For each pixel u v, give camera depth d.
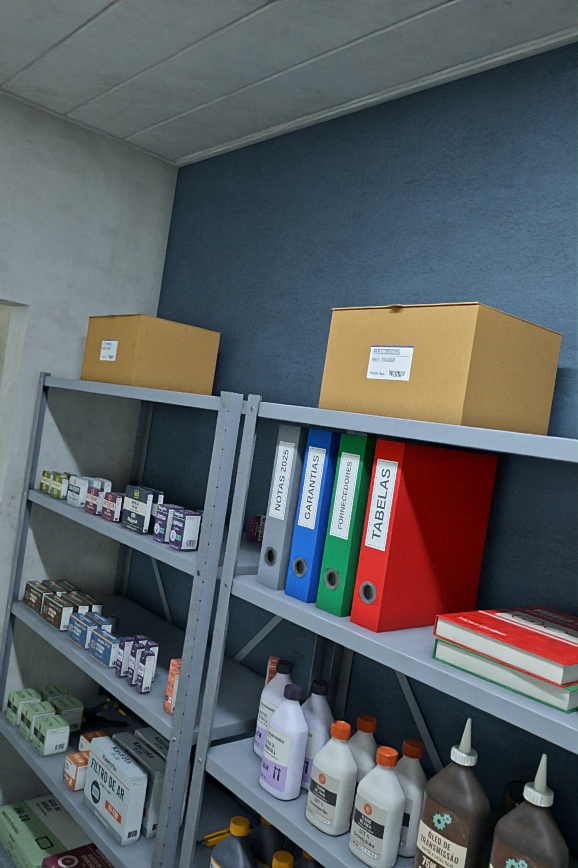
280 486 1.384
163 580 2.299
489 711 0.964
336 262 1.852
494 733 1.384
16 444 2.225
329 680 1.671
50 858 1.930
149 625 2.176
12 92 2.079
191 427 2.271
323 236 1.900
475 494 1.320
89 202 2.298
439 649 1.075
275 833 1.432
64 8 1.578
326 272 1.876
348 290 1.808
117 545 2.500
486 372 1.147
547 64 1.449
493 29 1.419
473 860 1.007
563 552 1.319
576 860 1.229
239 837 1.379
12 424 2.210
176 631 2.157
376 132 1.792
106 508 1.869
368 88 1.737
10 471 2.221
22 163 2.145
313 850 1.174
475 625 1.059
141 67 1.804
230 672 1.882
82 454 2.376
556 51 1.437
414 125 1.700
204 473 2.192
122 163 2.359
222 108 1.976
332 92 1.786
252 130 2.096
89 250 2.315
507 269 1.470
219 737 1.551
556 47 1.436
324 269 1.883
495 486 1.438
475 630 1.034
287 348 1.962
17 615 2.159
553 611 1.242
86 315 2.332
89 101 2.071
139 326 1.906
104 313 2.374
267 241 2.078
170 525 1.659
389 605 1.186
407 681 1.543
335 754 1.206
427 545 1.238
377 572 1.183
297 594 1.319
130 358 1.926
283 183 2.050
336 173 1.887
